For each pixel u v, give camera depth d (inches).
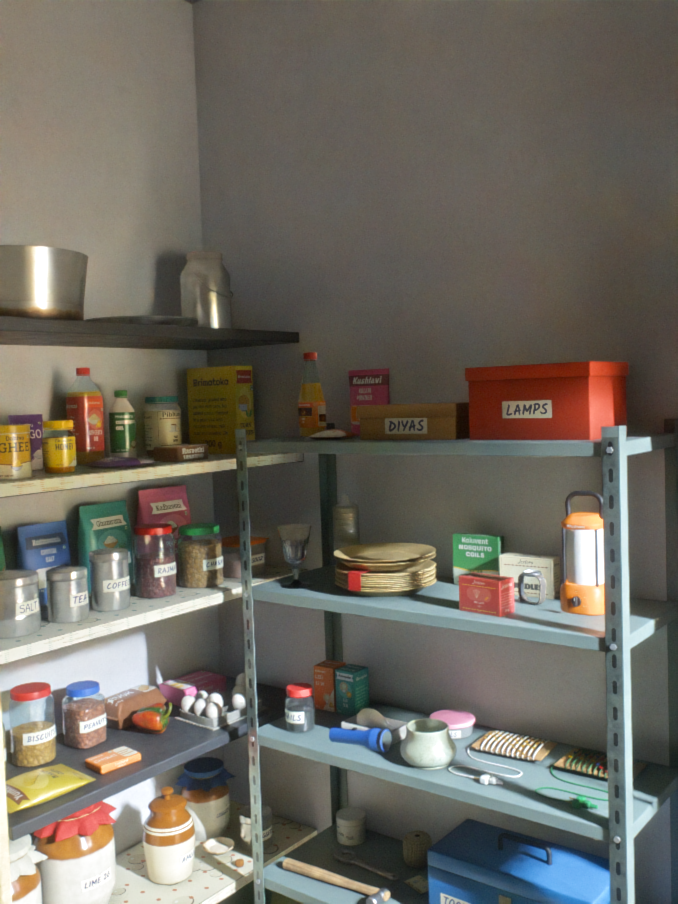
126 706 95.05
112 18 99.56
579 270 81.68
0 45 88.87
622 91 78.32
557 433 71.76
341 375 98.78
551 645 85.69
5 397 89.50
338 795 102.63
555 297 83.24
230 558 100.07
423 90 90.29
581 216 81.25
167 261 106.00
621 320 79.65
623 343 79.67
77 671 96.37
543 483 85.13
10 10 89.71
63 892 86.37
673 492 77.70
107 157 99.12
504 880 77.50
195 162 109.43
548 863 78.76
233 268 107.52
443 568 92.42
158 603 87.96
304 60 99.11
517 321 85.69
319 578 93.51
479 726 90.23
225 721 95.39
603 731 83.09
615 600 66.79
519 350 85.76
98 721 90.90
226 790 103.93
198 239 109.89
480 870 78.89
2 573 78.17
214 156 108.24
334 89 96.91
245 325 106.93
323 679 96.28
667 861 80.23
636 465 79.66
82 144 96.53
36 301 77.29
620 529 66.23
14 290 76.38
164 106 105.52
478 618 74.70
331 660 98.55
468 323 88.88
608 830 68.40
